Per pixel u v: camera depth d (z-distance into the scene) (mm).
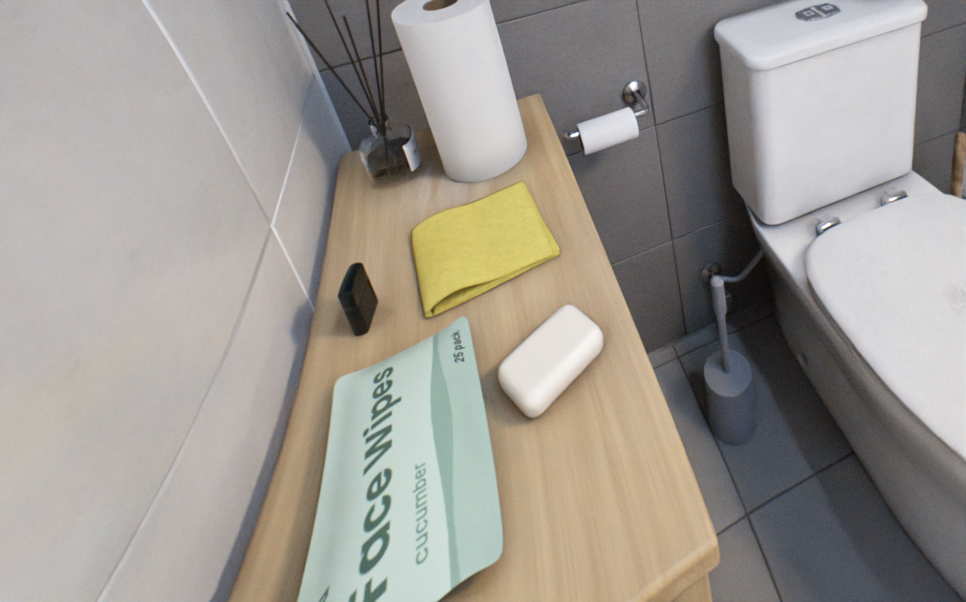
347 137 984
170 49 537
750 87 1047
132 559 423
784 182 1128
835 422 1253
